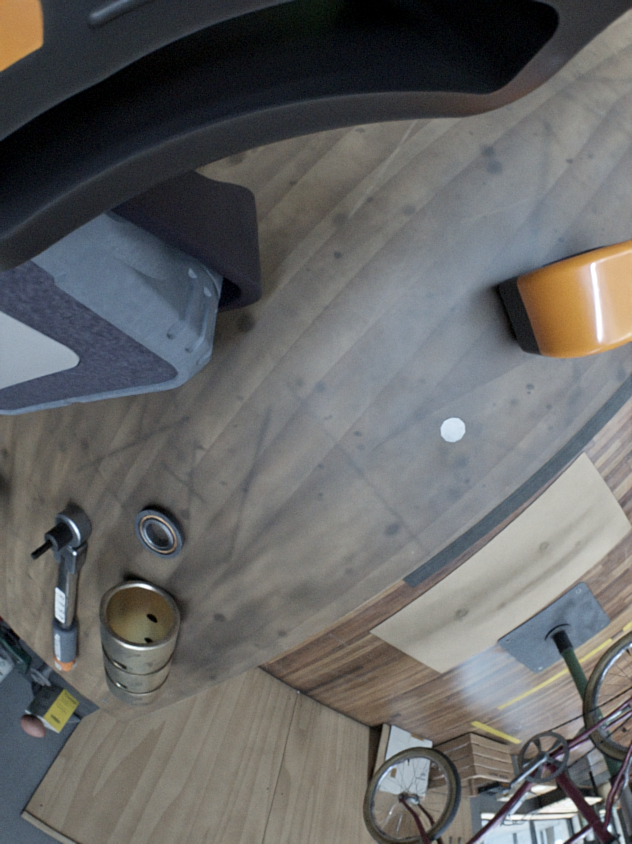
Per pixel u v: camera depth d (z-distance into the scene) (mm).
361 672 1481
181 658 235
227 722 1187
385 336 141
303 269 136
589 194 105
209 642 220
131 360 88
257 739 1205
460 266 128
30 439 186
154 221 50
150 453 174
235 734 1160
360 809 1131
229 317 146
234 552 187
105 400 167
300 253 134
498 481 155
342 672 1496
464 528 165
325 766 1277
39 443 185
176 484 177
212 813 774
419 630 1337
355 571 181
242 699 1339
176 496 180
